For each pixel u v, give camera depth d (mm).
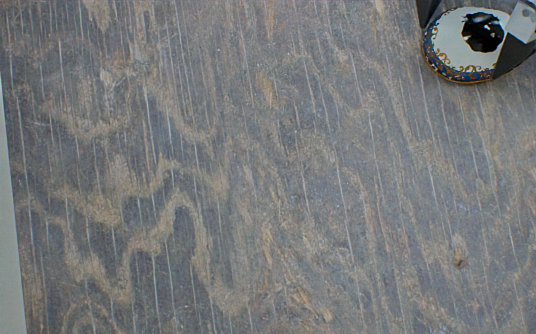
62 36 877
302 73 868
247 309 812
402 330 808
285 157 847
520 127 855
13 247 809
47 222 831
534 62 871
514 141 852
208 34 878
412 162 846
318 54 873
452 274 820
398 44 876
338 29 879
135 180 841
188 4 885
